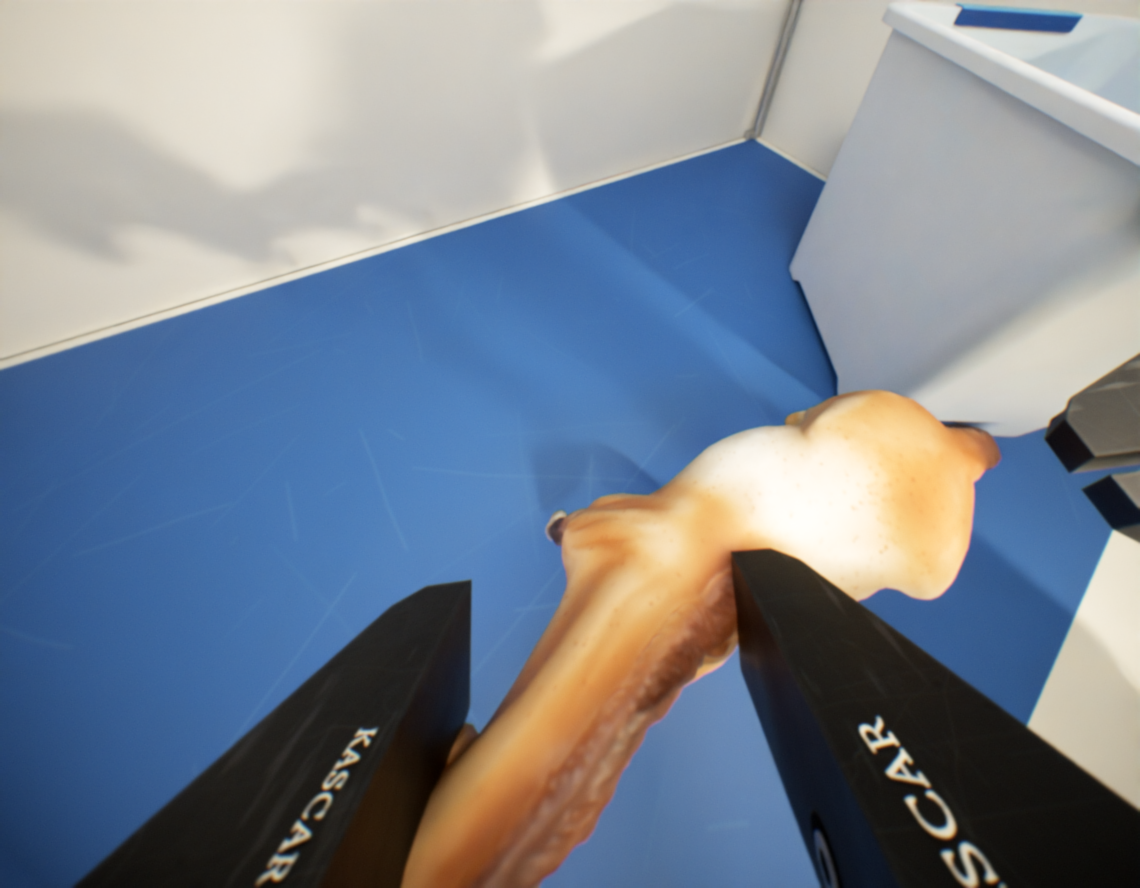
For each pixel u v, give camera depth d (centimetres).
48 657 25.3
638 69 60.4
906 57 32.5
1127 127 17.5
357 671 6.4
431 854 5.5
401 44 41.7
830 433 11.0
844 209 41.5
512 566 30.0
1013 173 23.1
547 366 42.7
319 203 47.1
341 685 6.1
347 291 48.6
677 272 54.5
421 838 5.7
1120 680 27.5
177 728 23.6
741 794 23.0
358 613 27.7
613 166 70.4
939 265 28.5
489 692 25.3
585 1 49.5
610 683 7.0
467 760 6.4
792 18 69.3
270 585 28.5
